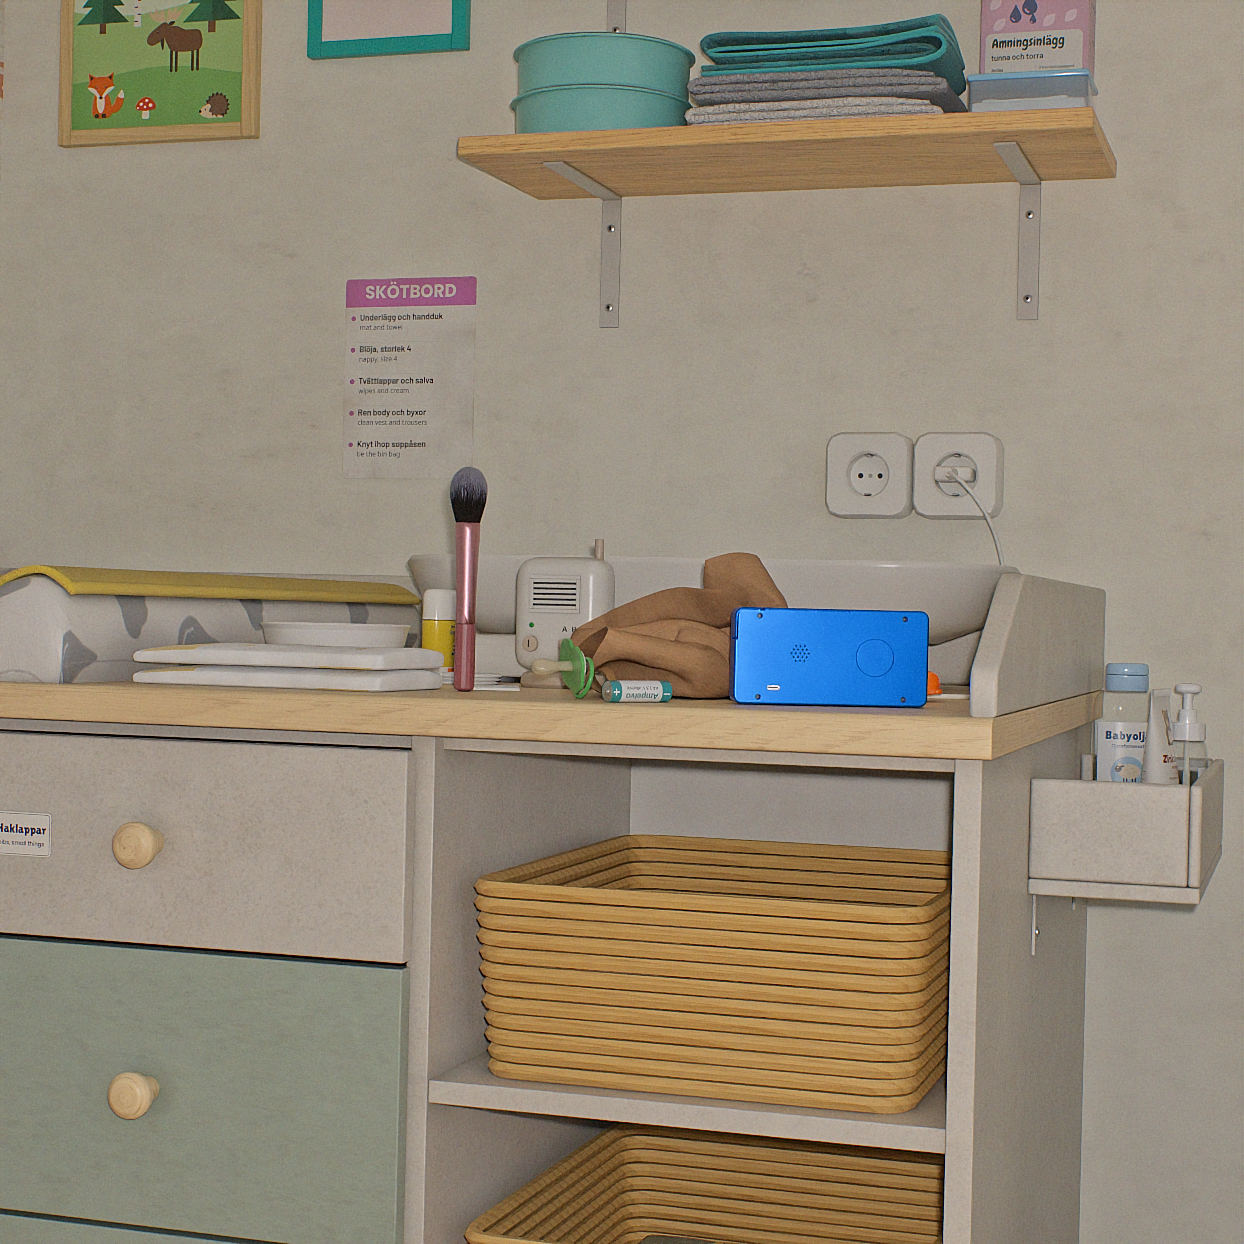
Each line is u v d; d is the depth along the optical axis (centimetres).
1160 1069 202.8
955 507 205.3
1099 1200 204.5
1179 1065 202.3
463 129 224.7
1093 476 204.9
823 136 190.5
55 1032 158.1
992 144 191.0
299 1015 152.1
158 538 235.4
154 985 155.6
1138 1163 203.4
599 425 220.0
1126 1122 203.7
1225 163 201.3
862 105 191.8
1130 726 188.7
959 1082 139.5
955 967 139.6
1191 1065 202.0
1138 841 159.6
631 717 143.2
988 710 138.0
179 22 233.6
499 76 223.5
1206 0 201.9
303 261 230.2
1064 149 192.3
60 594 159.2
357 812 150.8
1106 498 204.5
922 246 210.0
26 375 240.5
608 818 188.1
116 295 237.1
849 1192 180.4
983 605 184.7
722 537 216.0
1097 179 204.9
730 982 146.6
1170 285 202.8
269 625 175.3
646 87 201.1
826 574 181.3
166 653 160.4
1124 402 204.1
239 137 231.5
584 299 220.5
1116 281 204.3
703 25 216.8
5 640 158.8
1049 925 176.0
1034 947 164.8
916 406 210.1
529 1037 151.1
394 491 226.9
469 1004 158.3
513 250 222.9
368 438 227.6
